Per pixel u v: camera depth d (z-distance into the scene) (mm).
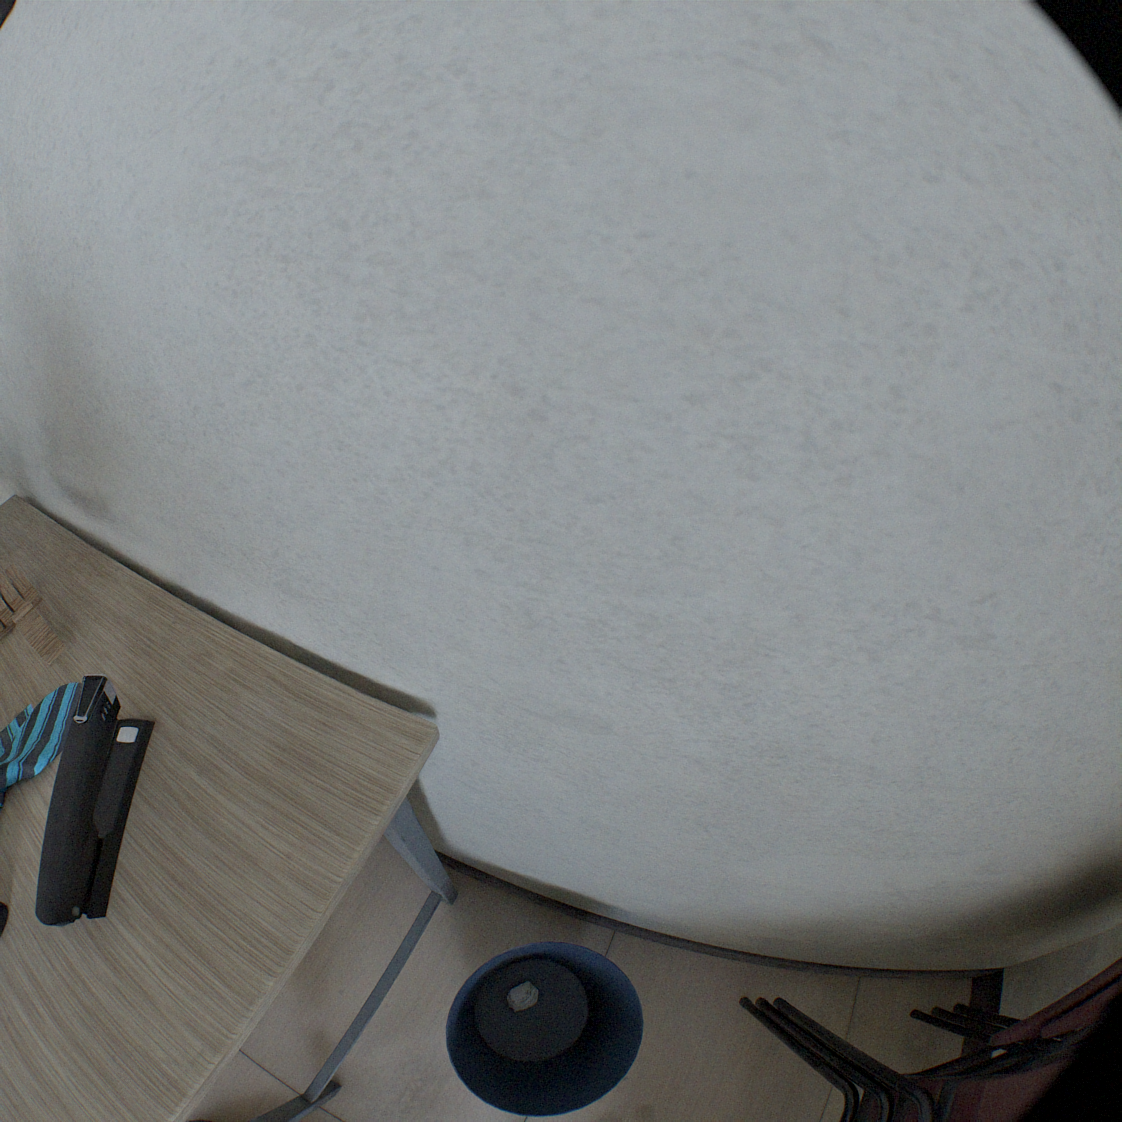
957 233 51
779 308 93
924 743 140
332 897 225
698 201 86
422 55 85
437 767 426
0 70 109
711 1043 452
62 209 182
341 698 336
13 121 141
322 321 166
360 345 166
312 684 348
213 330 196
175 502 335
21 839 230
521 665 249
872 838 198
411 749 299
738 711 192
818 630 144
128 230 174
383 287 146
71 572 497
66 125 136
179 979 174
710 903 394
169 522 368
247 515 288
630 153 86
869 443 99
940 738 133
